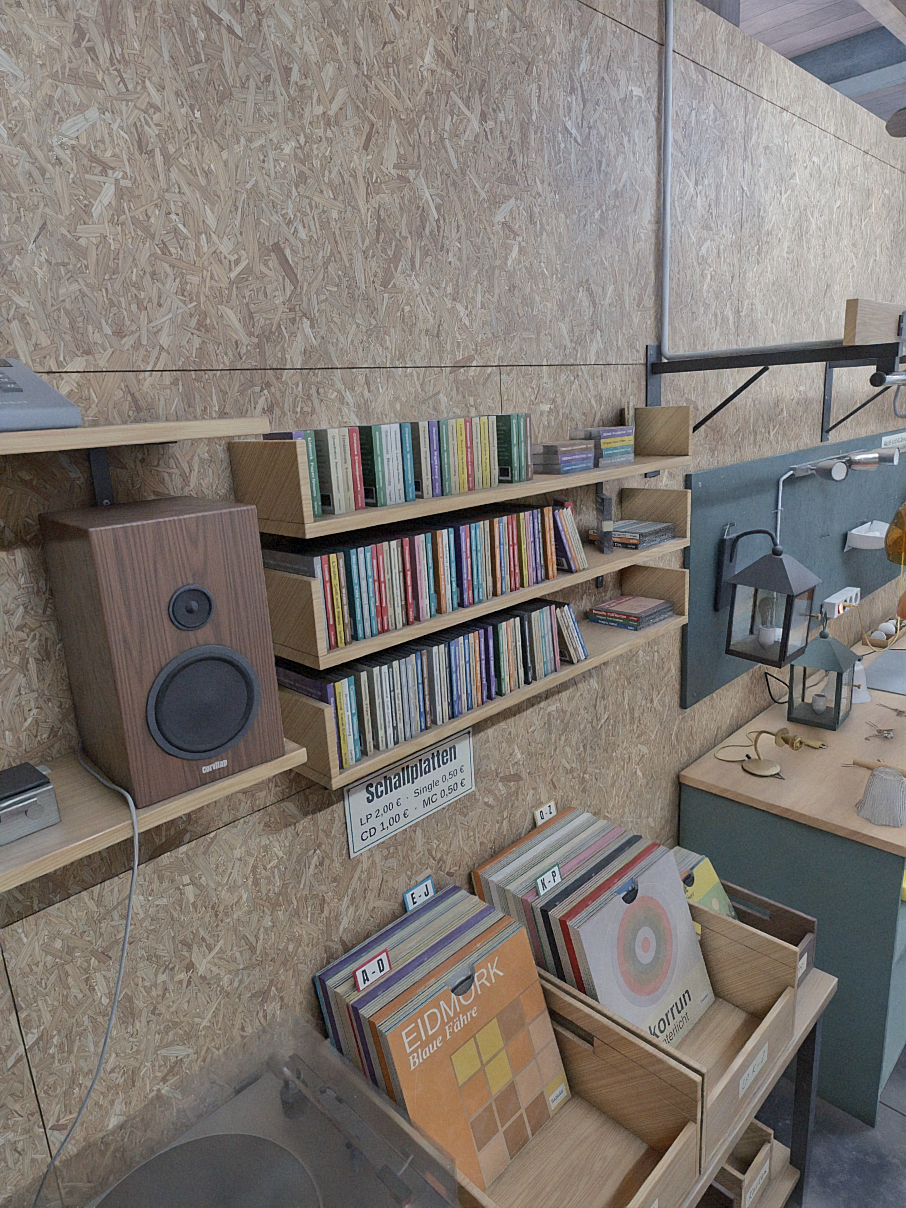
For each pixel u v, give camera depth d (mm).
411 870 1384
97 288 873
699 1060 1401
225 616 805
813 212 2185
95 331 878
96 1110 1016
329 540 1073
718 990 1539
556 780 1673
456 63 1194
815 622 2615
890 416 2926
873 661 2776
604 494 1529
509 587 1233
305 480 917
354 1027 1184
